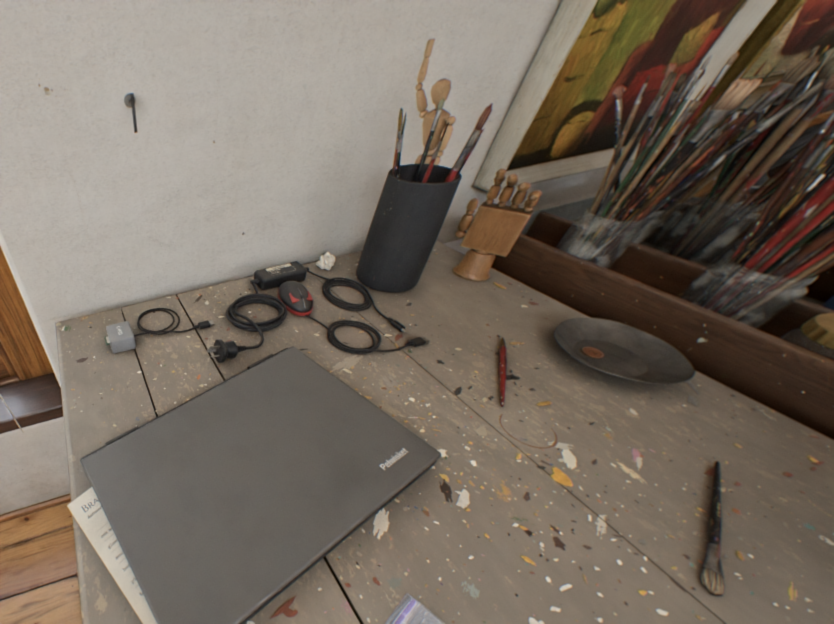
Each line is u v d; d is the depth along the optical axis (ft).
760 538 1.218
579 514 1.319
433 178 2.153
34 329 3.105
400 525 1.342
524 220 2.109
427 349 1.987
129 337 2.123
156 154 2.100
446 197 1.964
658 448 1.473
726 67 1.955
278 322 2.210
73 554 3.700
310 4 1.847
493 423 1.620
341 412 1.606
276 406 1.660
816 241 1.507
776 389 1.594
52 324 2.627
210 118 2.057
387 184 2.095
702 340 1.759
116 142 2.001
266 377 1.795
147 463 1.501
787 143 1.909
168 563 1.219
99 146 1.990
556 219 2.529
